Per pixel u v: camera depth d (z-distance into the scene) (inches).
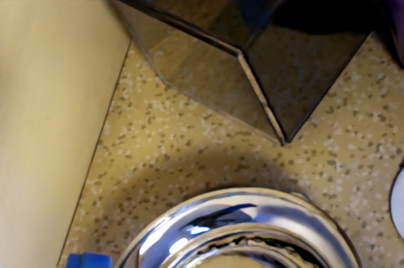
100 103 18.72
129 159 18.14
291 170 16.64
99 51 18.58
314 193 16.22
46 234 17.17
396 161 15.90
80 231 17.71
